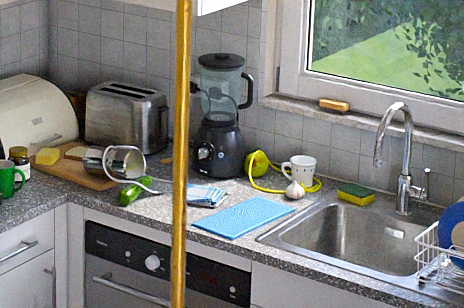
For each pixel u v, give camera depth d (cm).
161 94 412.5
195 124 423.0
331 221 374.8
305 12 393.3
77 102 446.8
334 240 376.5
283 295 343.2
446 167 370.0
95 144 417.6
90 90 416.3
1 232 358.6
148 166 402.4
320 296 335.9
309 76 397.2
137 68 433.3
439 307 312.7
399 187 365.1
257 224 357.5
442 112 371.0
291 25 396.0
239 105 388.4
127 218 368.1
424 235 360.2
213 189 380.6
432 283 320.3
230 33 406.4
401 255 365.6
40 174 394.7
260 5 397.1
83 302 391.7
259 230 355.2
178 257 101.4
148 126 406.4
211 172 391.3
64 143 420.7
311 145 396.7
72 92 451.2
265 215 363.9
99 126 414.9
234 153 390.8
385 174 382.8
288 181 391.5
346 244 376.0
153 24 424.9
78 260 388.2
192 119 423.4
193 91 411.8
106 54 440.6
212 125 390.8
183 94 97.6
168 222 359.7
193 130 424.1
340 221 375.3
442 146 366.9
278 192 381.6
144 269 372.8
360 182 388.7
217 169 390.6
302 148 399.0
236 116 404.1
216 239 349.5
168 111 429.0
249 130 410.0
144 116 405.2
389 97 380.4
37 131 410.2
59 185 386.0
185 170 99.5
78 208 383.6
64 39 451.2
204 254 357.4
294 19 394.8
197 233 353.2
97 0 437.8
